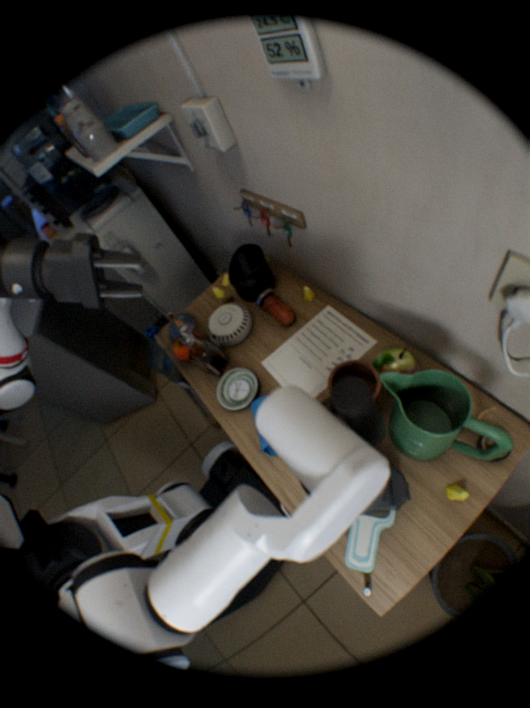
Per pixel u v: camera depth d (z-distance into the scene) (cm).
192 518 73.9
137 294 44.4
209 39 34.0
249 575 23.5
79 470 175.1
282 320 66.1
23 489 183.5
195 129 49.0
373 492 23.2
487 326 38.3
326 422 25.0
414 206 33.6
